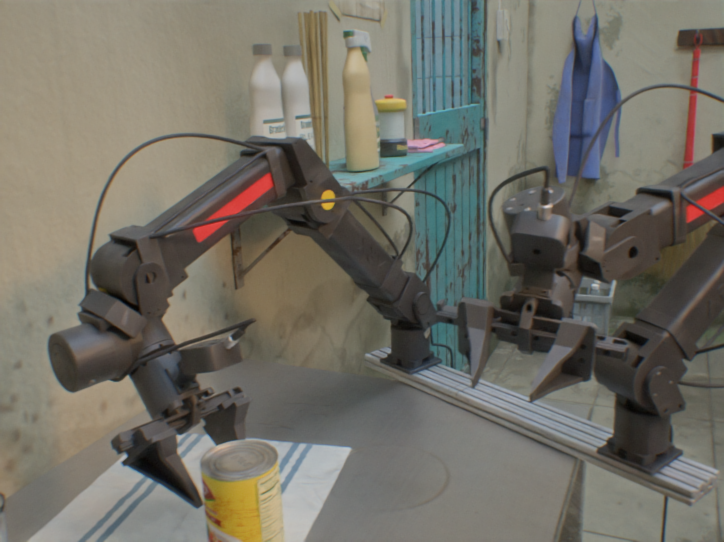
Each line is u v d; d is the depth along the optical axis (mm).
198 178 1164
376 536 739
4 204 830
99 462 906
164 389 718
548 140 3554
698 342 3245
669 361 775
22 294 862
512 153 3320
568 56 3356
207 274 1204
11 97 829
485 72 2804
